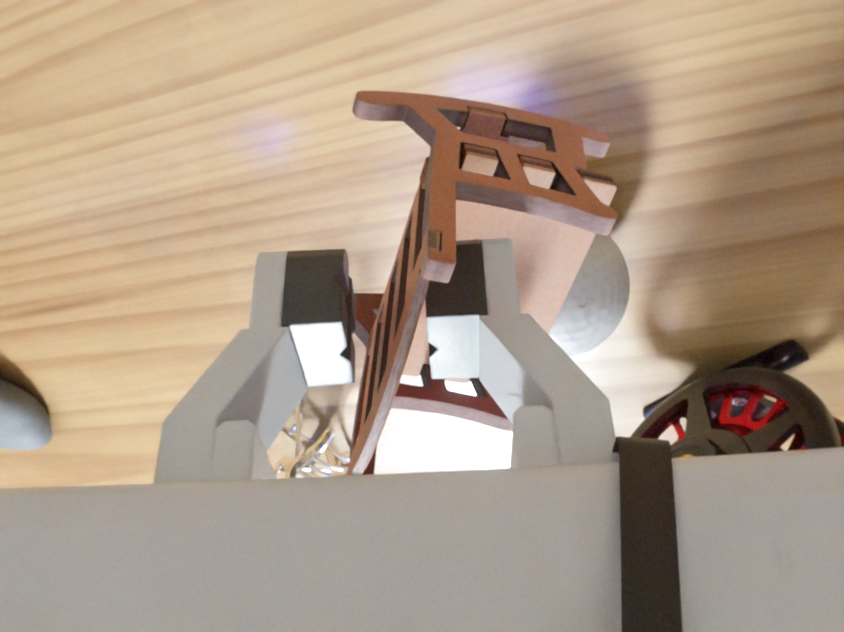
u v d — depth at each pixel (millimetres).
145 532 109
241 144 272
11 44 257
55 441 426
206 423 126
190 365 361
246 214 294
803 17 212
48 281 337
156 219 302
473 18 228
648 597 96
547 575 102
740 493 106
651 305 293
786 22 214
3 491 115
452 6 227
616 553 103
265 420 141
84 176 293
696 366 311
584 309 245
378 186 276
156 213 300
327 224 291
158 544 108
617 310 251
